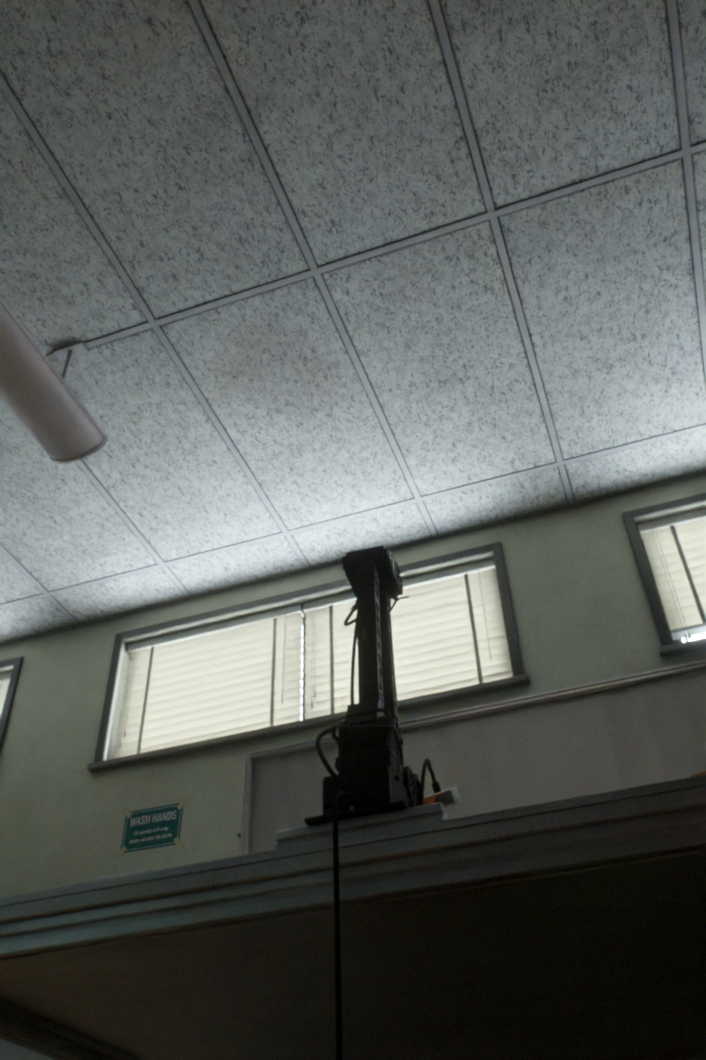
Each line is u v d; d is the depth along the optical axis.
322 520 4.117
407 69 2.694
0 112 2.758
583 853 1.103
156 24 2.588
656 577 3.773
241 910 1.206
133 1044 1.816
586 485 3.991
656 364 3.515
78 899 1.288
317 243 3.104
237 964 1.474
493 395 3.608
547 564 3.929
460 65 2.689
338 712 3.773
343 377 3.526
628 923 1.376
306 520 4.115
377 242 3.106
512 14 2.591
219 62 2.665
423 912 1.323
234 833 3.624
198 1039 1.800
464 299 3.280
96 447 3.221
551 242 3.121
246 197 2.976
